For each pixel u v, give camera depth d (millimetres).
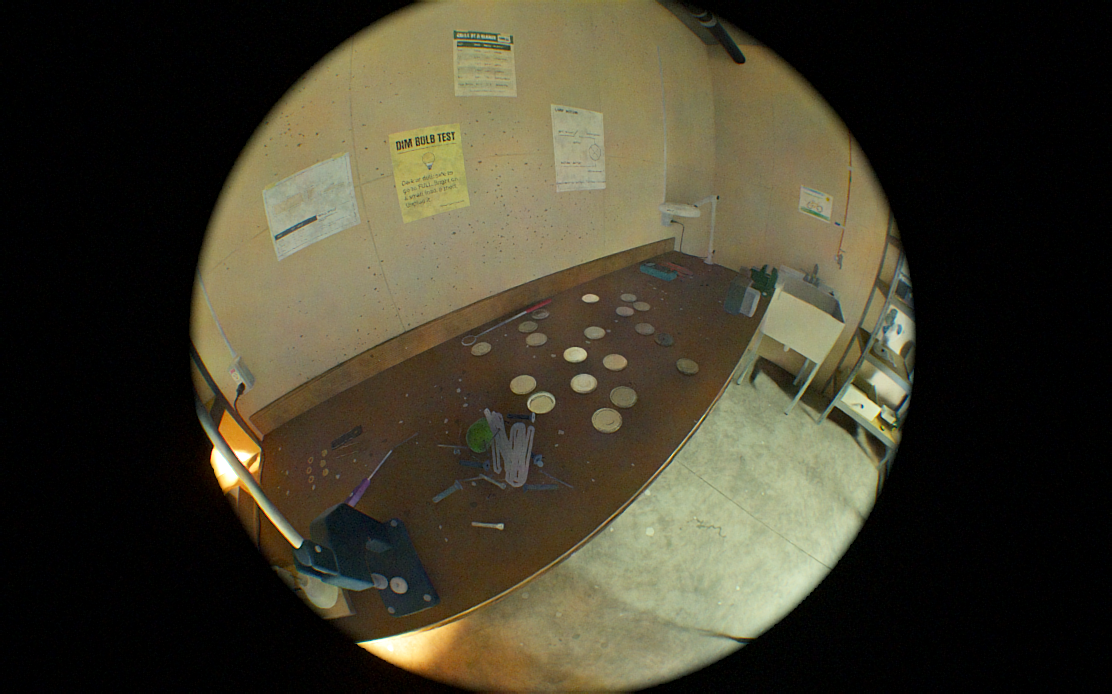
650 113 929
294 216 380
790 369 1650
